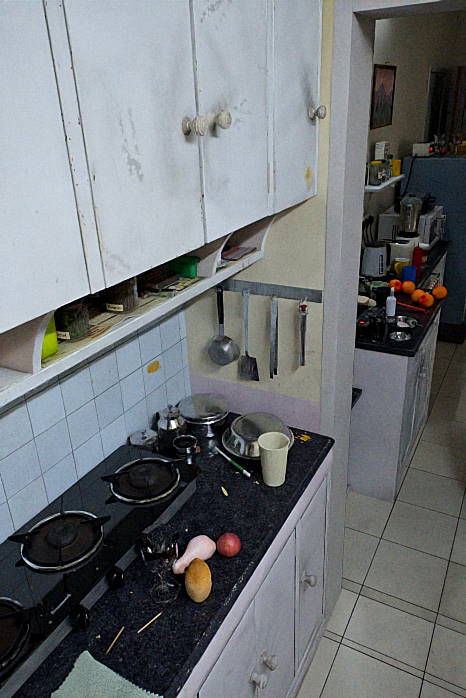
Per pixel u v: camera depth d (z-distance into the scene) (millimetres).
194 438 1622
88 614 1129
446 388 3817
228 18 948
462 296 4309
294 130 1276
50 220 676
